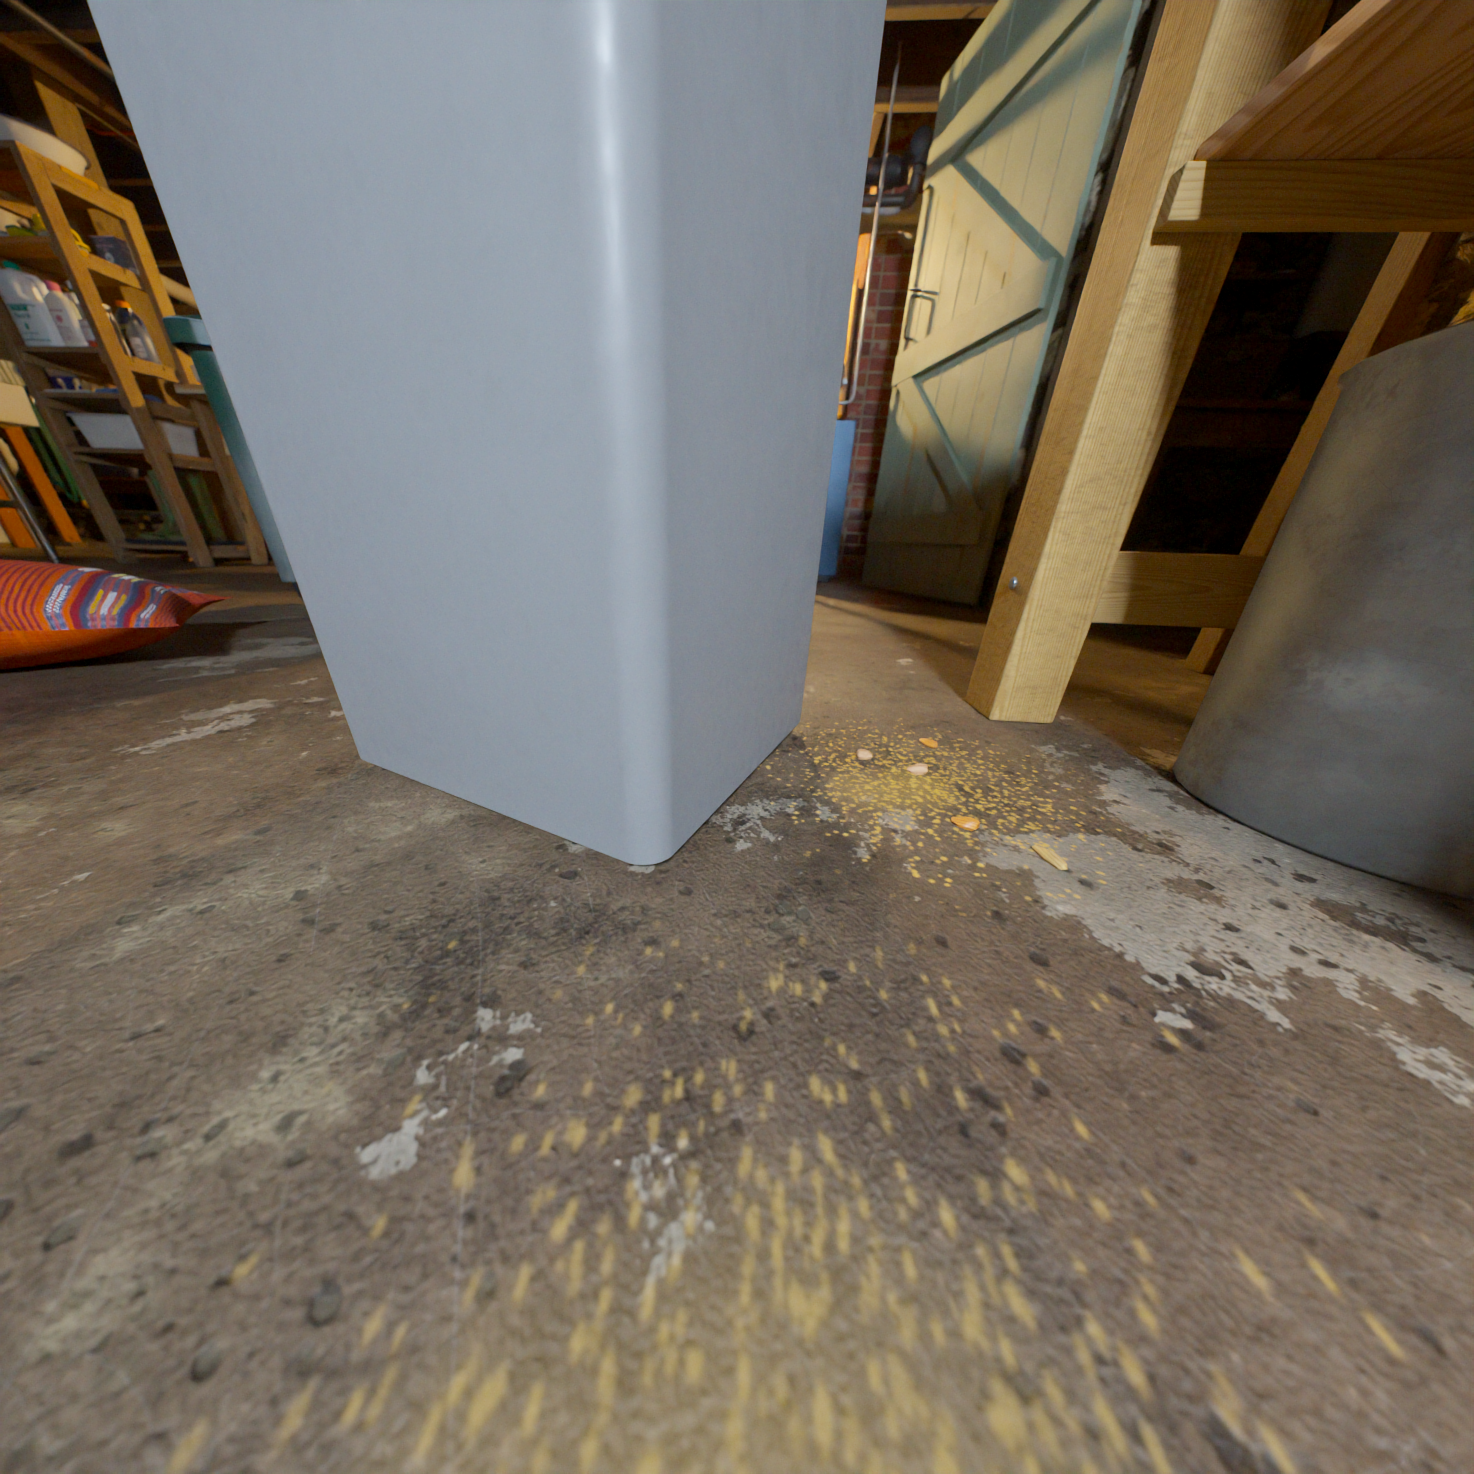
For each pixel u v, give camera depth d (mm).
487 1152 178
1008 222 1547
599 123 162
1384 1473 122
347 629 363
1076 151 1319
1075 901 317
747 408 276
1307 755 367
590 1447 121
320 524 325
